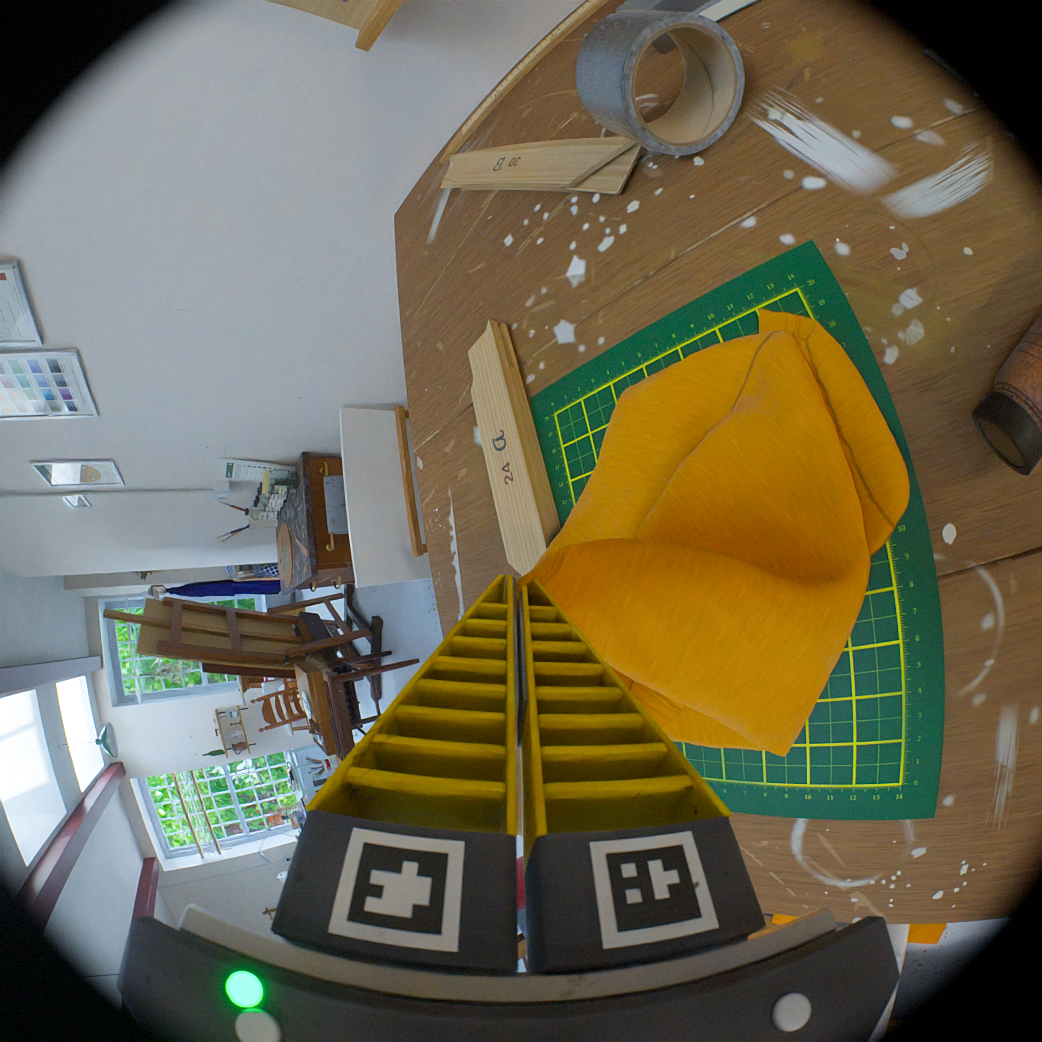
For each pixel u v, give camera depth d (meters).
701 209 0.189
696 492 0.185
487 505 0.350
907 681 0.125
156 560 2.246
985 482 0.101
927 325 0.113
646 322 0.228
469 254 0.364
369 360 0.909
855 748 0.140
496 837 0.053
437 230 0.413
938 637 0.116
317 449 1.323
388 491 1.078
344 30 0.210
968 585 0.108
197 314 0.572
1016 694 0.083
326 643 2.438
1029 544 0.085
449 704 0.089
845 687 0.148
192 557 2.412
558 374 0.284
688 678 0.150
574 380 0.270
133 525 1.495
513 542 0.298
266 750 4.128
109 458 0.897
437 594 0.419
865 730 0.137
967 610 0.108
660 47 0.167
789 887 0.151
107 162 0.219
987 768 0.086
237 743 3.851
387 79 0.293
